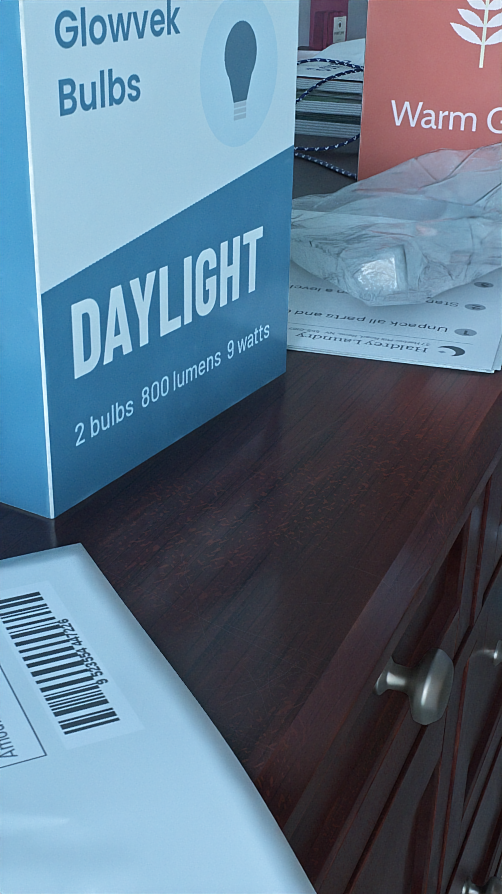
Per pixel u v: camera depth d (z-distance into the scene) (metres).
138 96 0.309
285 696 0.252
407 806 0.612
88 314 0.313
